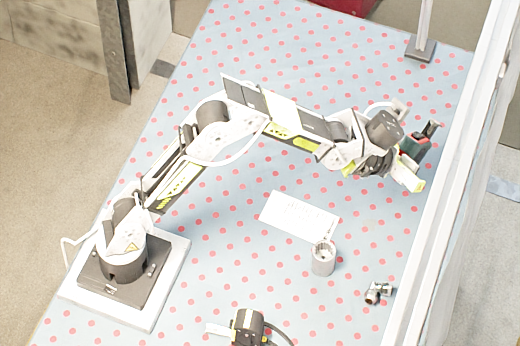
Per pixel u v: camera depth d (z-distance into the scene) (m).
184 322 1.990
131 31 3.176
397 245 2.083
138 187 1.917
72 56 3.398
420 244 1.319
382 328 1.979
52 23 3.322
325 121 1.893
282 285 2.033
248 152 2.217
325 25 2.424
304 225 2.111
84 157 3.212
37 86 3.376
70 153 3.221
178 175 1.826
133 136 3.257
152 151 2.221
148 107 3.322
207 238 2.096
